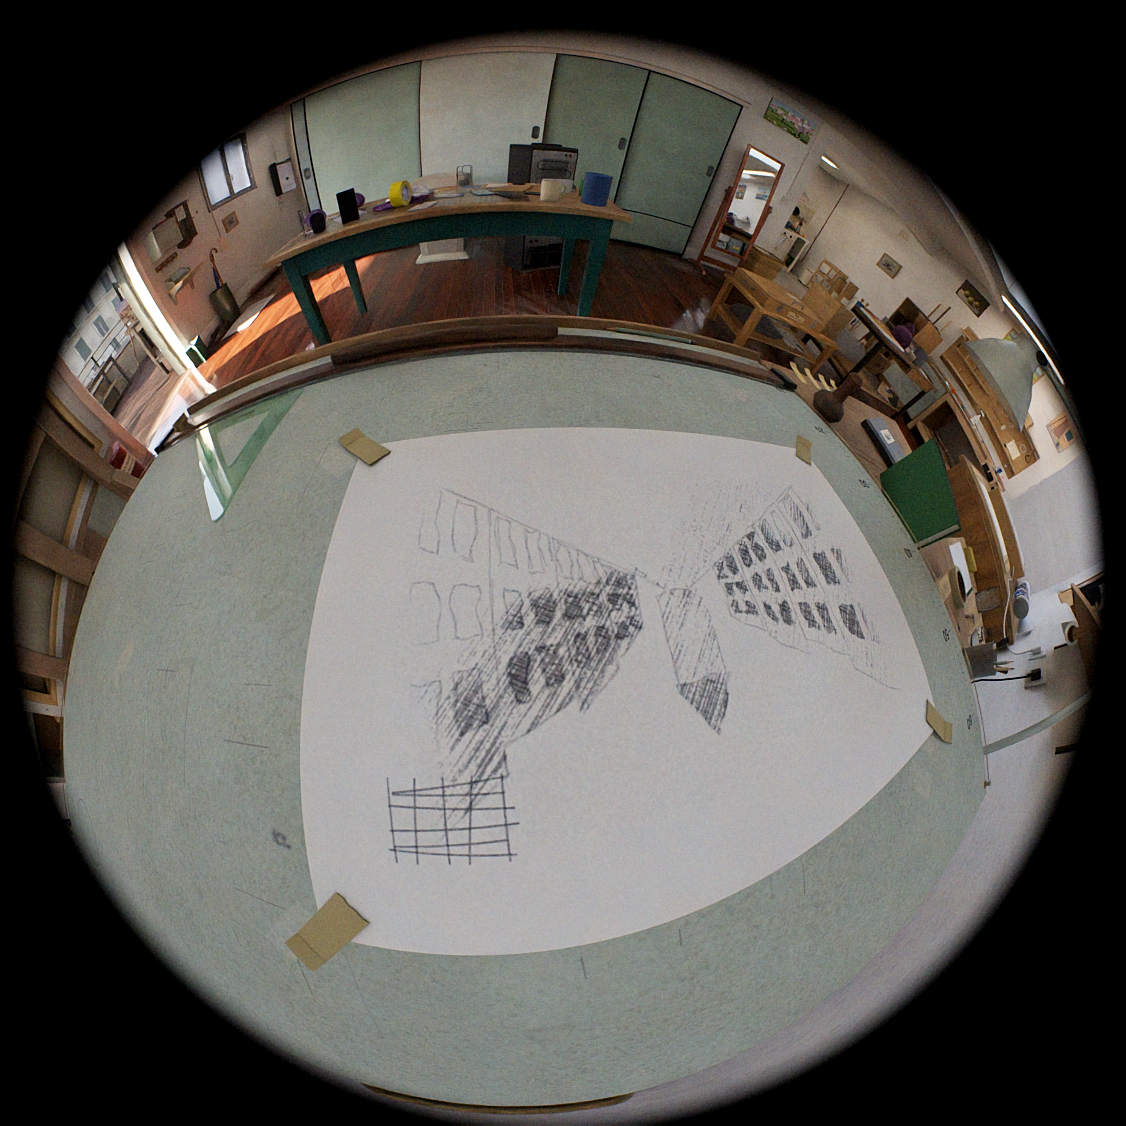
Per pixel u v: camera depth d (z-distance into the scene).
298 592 0.142
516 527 0.172
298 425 0.223
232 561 0.147
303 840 0.083
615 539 0.173
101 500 0.424
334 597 0.142
